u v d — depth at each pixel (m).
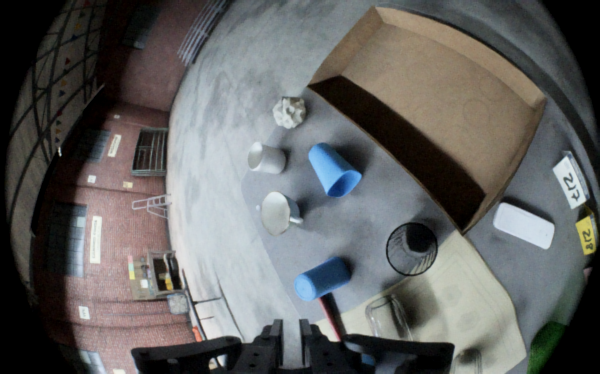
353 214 0.350
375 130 0.331
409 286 0.259
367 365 0.064
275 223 0.442
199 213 2.880
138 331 2.241
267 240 0.504
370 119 0.339
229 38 3.475
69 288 1.233
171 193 4.919
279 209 0.459
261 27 2.384
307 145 0.444
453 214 0.228
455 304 0.197
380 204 0.317
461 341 0.163
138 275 3.235
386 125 0.317
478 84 0.196
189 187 3.440
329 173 0.324
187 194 3.511
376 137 0.329
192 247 3.105
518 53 0.367
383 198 0.315
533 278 0.100
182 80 8.119
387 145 0.314
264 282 1.614
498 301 0.141
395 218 0.296
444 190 0.242
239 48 2.798
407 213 0.283
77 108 3.275
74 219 2.432
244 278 1.838
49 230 1.344
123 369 1.094
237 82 2.497
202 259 2.711
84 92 3.435
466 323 0.171
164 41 5.876
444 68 0.238
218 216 2.341
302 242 0.424
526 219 0.131
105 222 3.317
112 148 4.795
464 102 0.219
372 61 0.340
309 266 0.403
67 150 2.793
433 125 0.259
